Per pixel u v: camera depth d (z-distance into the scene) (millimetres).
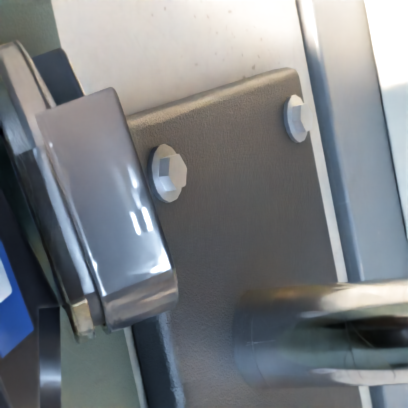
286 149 430
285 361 375
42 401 270
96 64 358
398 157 541
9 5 320
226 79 427
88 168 251
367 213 513
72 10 350
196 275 367
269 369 379
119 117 251
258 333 378
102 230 256
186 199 367
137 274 260
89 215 254
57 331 278
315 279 440
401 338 355
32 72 260
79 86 303
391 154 544
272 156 420
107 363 342
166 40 394
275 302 381
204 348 367
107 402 340
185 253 363
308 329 370
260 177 411
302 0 487
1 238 264
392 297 360
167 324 352
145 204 257
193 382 360
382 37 532
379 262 518
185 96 401
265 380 383
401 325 355
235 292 387
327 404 438
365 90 525
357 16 525
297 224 432
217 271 379
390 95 536
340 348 365
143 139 349
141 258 259
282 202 423
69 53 346
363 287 370
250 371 382
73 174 251
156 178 350
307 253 437
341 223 501
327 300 371
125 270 259
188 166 370
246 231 398
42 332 273
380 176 530
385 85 536
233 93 401
